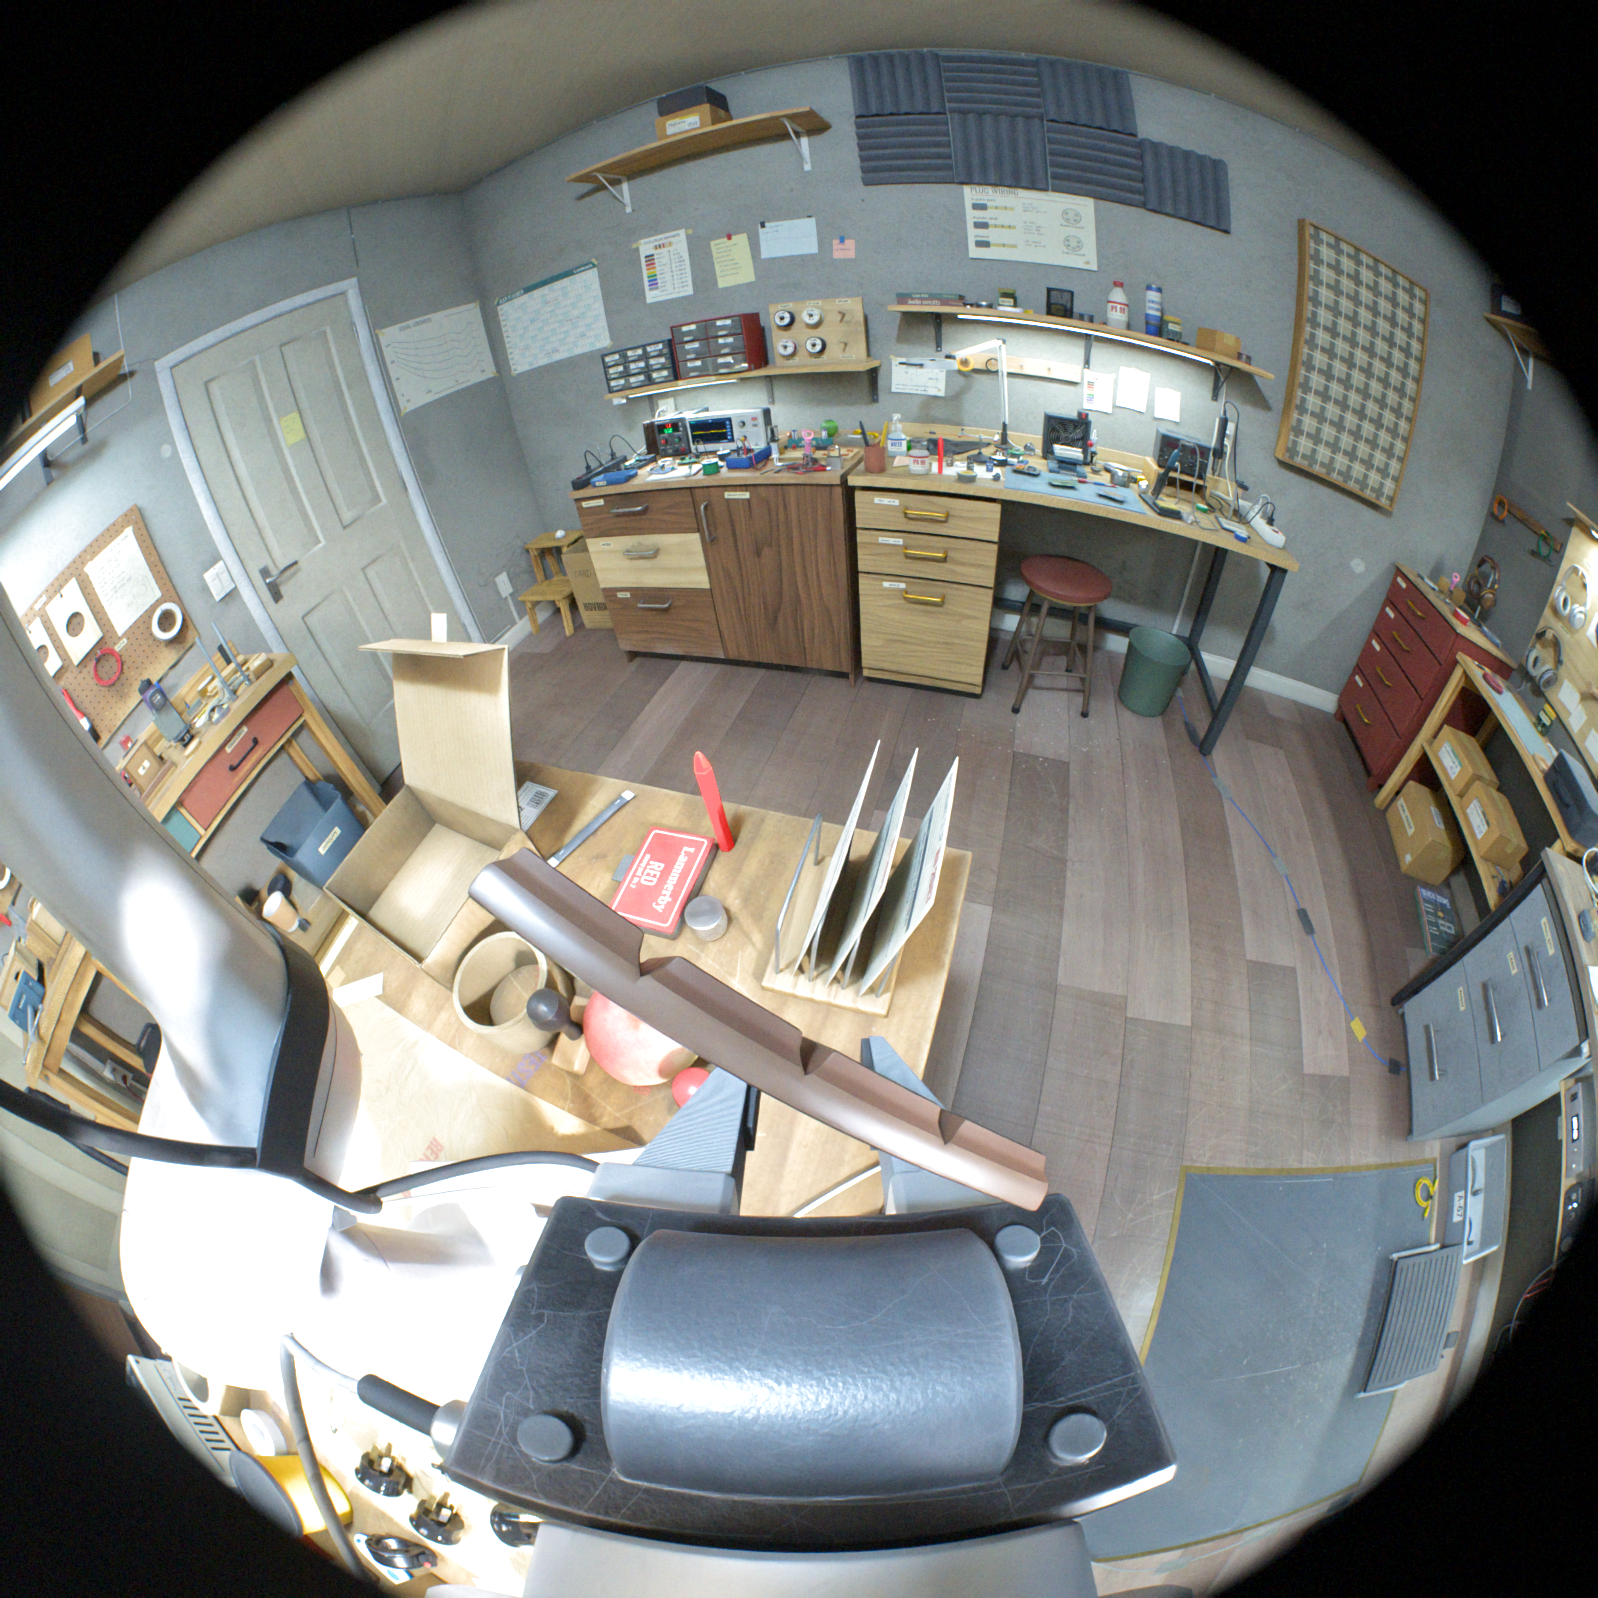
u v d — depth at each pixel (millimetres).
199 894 87
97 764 56
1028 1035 1160
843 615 1780
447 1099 355
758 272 1354
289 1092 100
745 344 1405
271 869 1472
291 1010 109
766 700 2019
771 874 477
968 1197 73
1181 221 721
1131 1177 902
